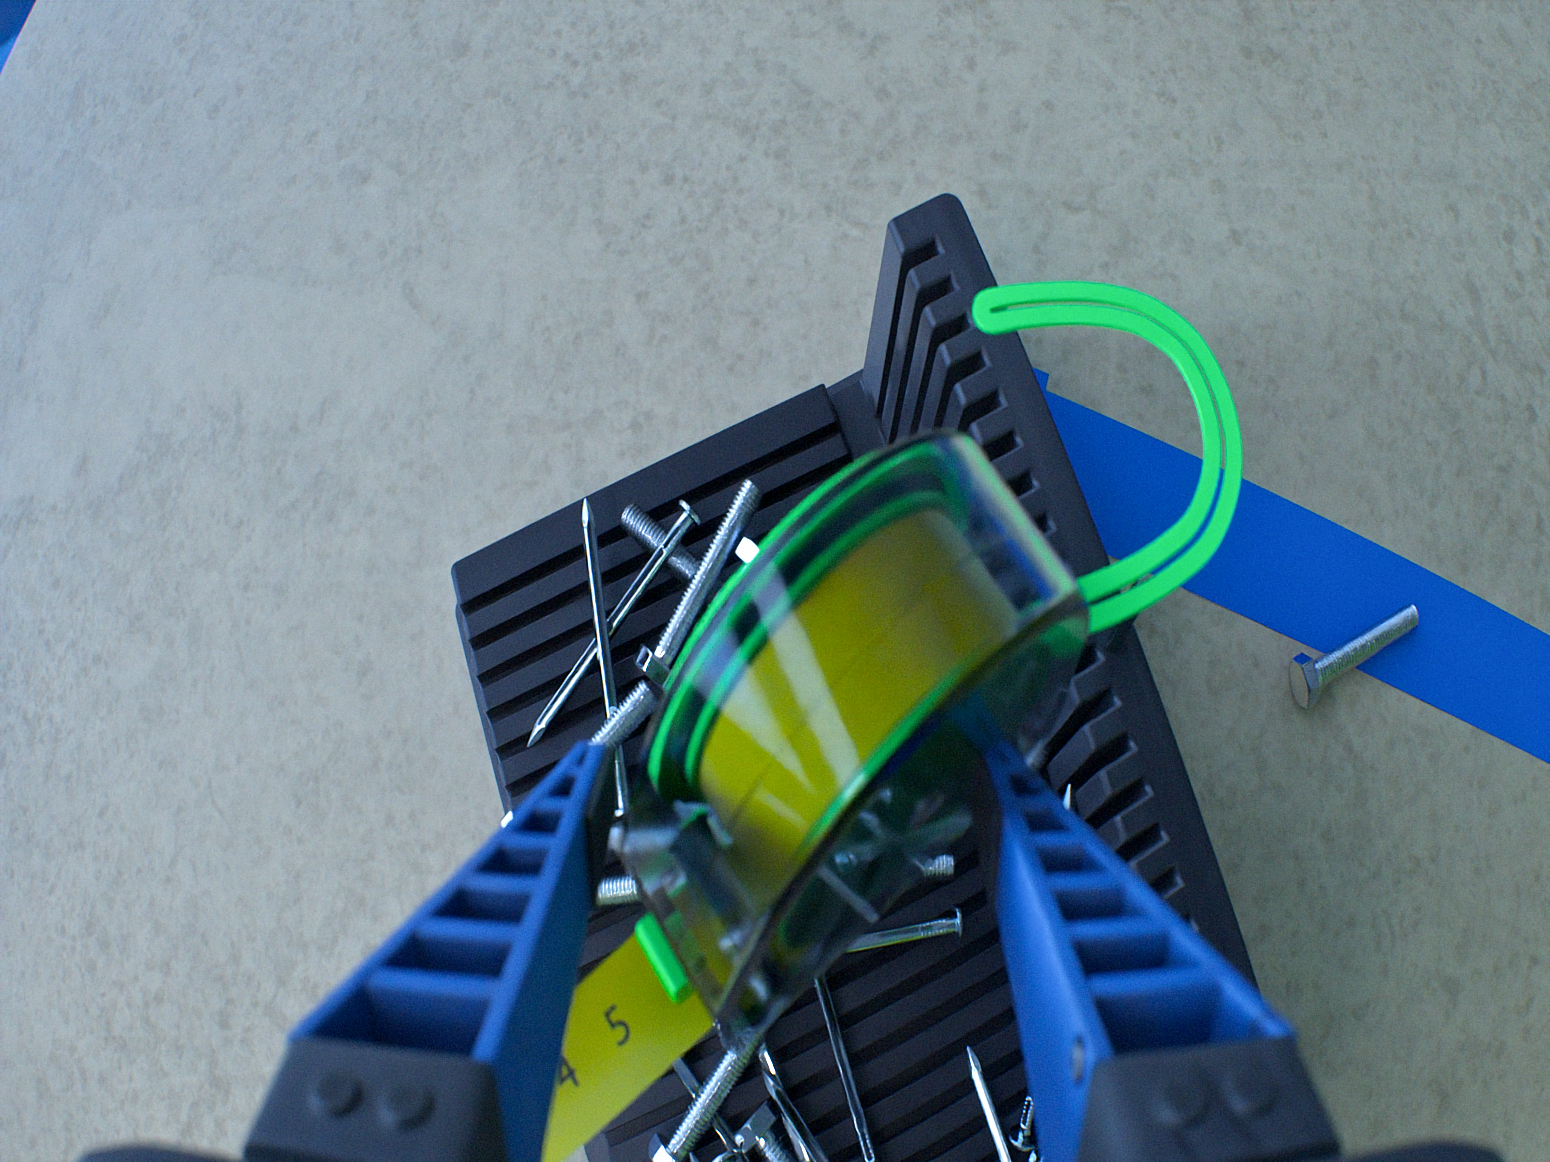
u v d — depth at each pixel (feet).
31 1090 1.196
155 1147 0.227
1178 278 1.275
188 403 1.395
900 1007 1.058
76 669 1.326
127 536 1.361
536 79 1.440
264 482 1.350
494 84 1.447
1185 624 1.182
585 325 1.343
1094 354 1.264
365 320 1.385
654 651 1.113
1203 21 1.356
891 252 1.032
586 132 1.409
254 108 1.502
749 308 1.323
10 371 1.464
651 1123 1.045
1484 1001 1.038
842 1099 1.034
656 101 1.408
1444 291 1.234
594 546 1.124
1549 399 1.184
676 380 1.312
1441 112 1.292
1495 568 1.148
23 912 1.255
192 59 1.552
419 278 1.388
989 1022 1.074
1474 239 1.245
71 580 1.359
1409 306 1.234
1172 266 1.279
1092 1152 0.280
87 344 1.448
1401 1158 0.215
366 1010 0.322
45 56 1.629
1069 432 1.245
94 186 1.523
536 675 1.140
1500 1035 1.025
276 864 1.233
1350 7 1.343
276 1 1.551
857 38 1.398
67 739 1.304
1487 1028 1.030
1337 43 1.331
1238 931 0.839
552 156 1.406
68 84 1.596
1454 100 1.295
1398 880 1.086
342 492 1.332
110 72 1.582
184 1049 1.191
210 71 1.538
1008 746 0.483
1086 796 0.925
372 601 1.294
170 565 1.341
